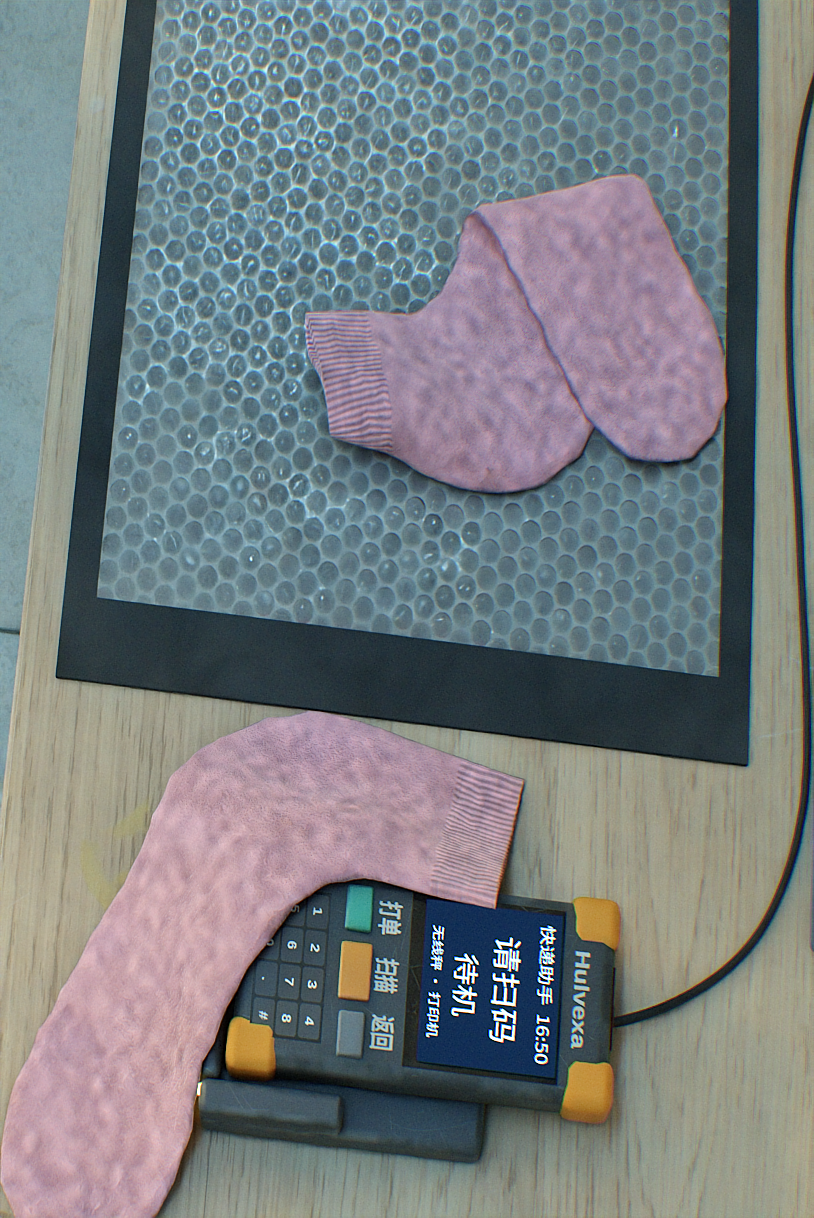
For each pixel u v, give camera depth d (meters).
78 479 1.169
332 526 1.158
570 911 1.075
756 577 1.151
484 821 1.112
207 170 1.209
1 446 2.055
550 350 1.164
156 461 1.170
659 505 1.158
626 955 1.107
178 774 1.114
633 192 1.180
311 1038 1.062
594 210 1.176
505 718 1.134
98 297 1.193
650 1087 1.091
